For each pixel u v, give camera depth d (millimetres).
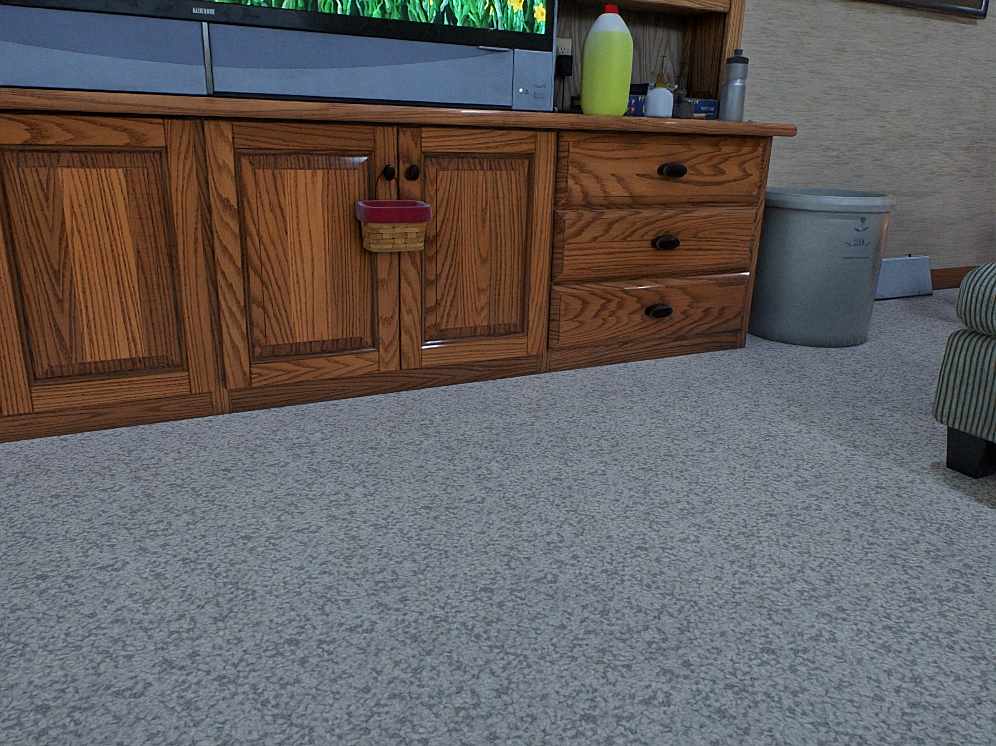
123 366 1701
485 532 1341
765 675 1004
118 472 1525
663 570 1240
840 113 3128
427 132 1855
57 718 895
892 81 3211
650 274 2304
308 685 960
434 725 902
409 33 1774
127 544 1267
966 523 1427
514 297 2099
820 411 1997
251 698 935
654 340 2397
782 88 2953
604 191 2133
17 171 1506
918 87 3292
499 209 2002
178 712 910
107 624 1064
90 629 1053
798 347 2612
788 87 2965
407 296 1954
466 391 2065
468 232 1981
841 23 2995
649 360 2405
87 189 1566
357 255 1864
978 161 3618
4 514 1350
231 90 1639
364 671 988
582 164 2076
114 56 1529
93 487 1460
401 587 1172
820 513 1447
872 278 2593
